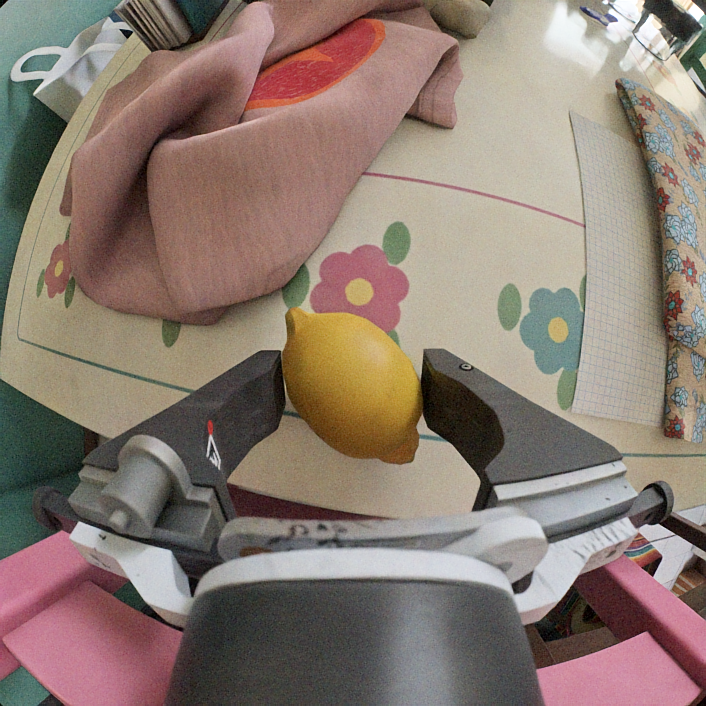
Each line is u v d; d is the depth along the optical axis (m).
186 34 0.160
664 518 0.050
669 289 0.125
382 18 0.152
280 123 0.111
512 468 0.065
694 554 0.744
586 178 0.147
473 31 0.142
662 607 0.074
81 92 0.381
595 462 0.062
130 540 0.052
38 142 0.455
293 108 0.112
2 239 0.461
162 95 0.099
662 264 0.141
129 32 0.399
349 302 0.157
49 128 0.468
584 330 0.147
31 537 0.430
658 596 0.085
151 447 0.055
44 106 0.402
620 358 0.144
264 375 0.114
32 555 0.076
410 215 0.156
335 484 0.156
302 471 0.158
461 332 0.153
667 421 0.132
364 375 0.108
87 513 0.053
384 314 0.156
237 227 0.131
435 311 0.154
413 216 0.156
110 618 0.078
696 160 0.110
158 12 0.117
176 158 0.118
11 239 0.495
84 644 0.055
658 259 0.141
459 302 0.153
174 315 0.152
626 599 0.102
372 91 0.117
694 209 0.114
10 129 0.328
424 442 0.153
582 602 0.380
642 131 0.123
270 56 0.138
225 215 0.128
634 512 0.052
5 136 0.324
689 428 0.123
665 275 0.129
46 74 0.294
